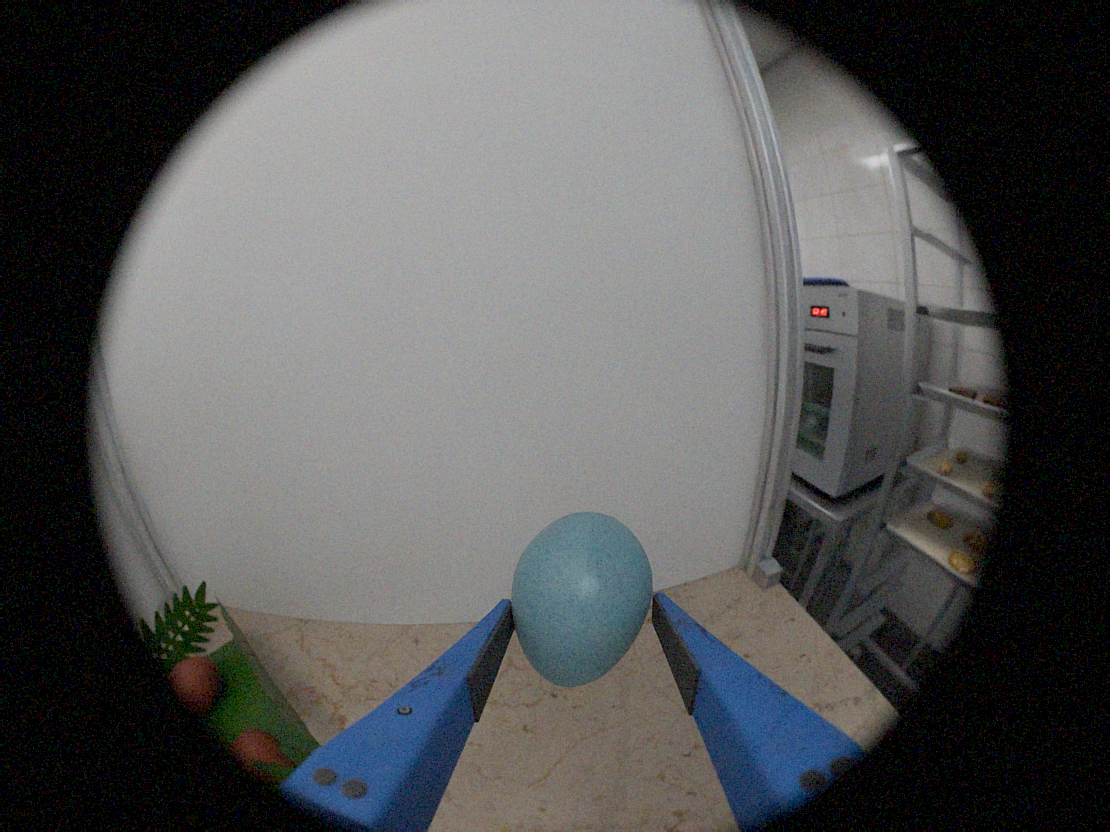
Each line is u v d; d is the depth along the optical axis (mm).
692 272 291
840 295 626
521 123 232
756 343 319
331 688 246
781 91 910
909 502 799
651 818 130
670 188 266
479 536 332
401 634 339
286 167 205
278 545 305
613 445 325
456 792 160
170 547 281
